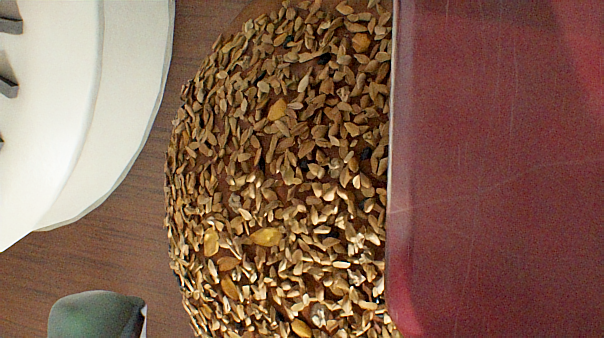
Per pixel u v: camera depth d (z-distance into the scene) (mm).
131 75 328
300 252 240
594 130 155
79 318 202
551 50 157
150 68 332
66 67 311
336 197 236
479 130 164
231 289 254
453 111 166
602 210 156
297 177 240
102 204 361
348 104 236
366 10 243
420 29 167
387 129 232
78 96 314
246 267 248
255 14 260
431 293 173
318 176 237
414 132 170
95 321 201
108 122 329
